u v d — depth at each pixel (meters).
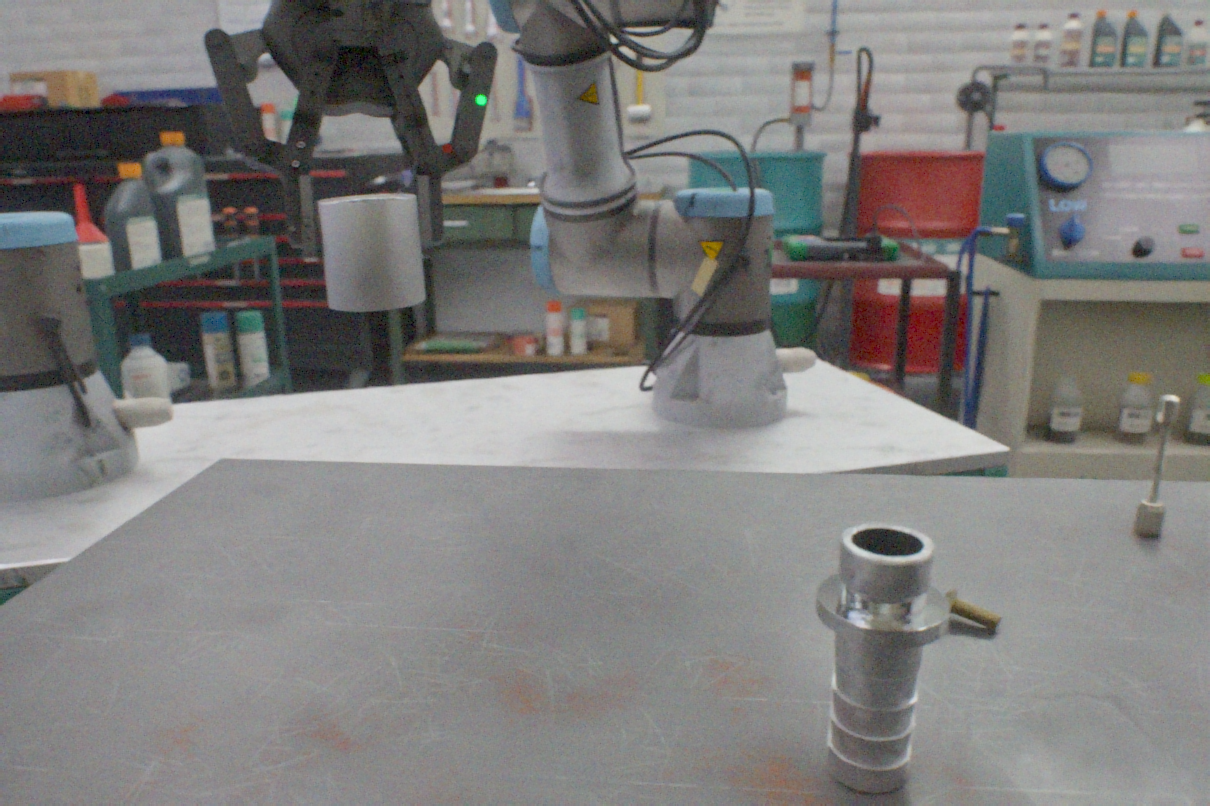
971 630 0.379
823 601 0.277
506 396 0.918
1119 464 1.771
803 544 0.463
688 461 0.726
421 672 0.355
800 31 3.942
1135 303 1.805
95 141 3.838
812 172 3.581
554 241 0.822
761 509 0.507
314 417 0.858
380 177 3.806
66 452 0.671
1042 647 0.364
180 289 3.918
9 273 0.637
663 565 0.442
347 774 0.297
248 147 0.401
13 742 0.313
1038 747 0.304
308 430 0.819
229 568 0.445
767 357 0.818
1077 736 0.309
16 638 0.381
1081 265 1.682
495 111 4.158
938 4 3.854
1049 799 0.280
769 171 3.502
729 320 0.798
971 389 1.906
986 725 0.317
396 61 0.415
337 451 0.762
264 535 0.482
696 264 0.791
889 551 0.285
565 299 4.402
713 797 0.285
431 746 0.311
